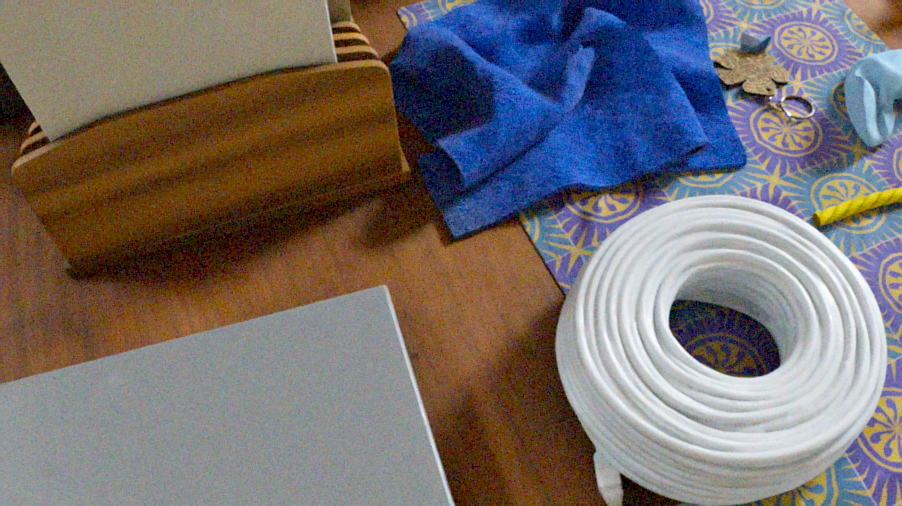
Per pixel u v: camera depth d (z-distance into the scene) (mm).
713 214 451
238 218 520
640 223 453
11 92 590
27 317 494
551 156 539
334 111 477
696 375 400
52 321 492
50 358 476
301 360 446
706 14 642
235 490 403
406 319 486
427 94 590
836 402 384
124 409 430
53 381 441
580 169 538
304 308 465
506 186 534
